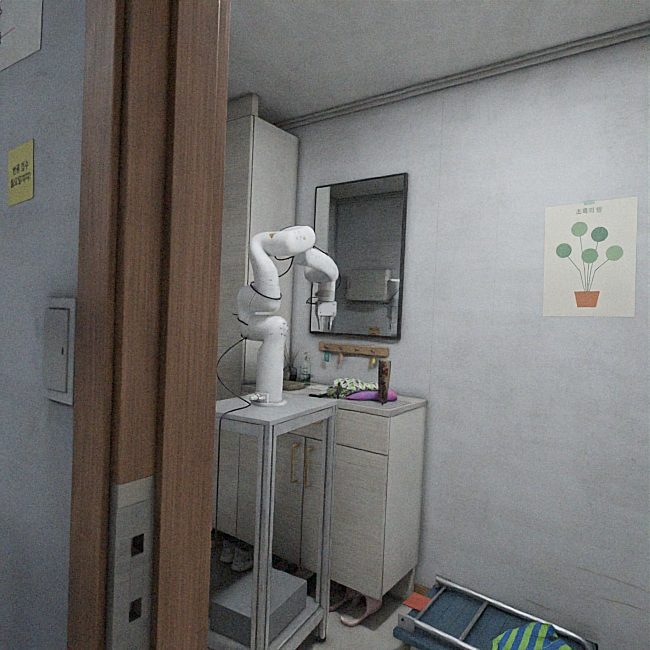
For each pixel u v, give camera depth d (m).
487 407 1.961
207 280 0.550
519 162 1.891
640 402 1.651
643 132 1.650
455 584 1.948
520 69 1.891
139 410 0.500
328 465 1.797
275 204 2.434
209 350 0.573
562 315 1.797
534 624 1.699
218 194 0.572
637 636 1.653
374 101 2.269
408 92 2.164
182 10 0.505
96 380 0.490
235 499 2.323
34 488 0.596
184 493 0.538
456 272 2.041
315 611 1.786
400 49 1.851
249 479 2.267
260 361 1.660
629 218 1.672
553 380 1.815
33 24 0.602
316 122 2.490
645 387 1.643
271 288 1.621
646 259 1.643
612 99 1.705
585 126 1.755
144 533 0.511
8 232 0.646
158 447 0.518
